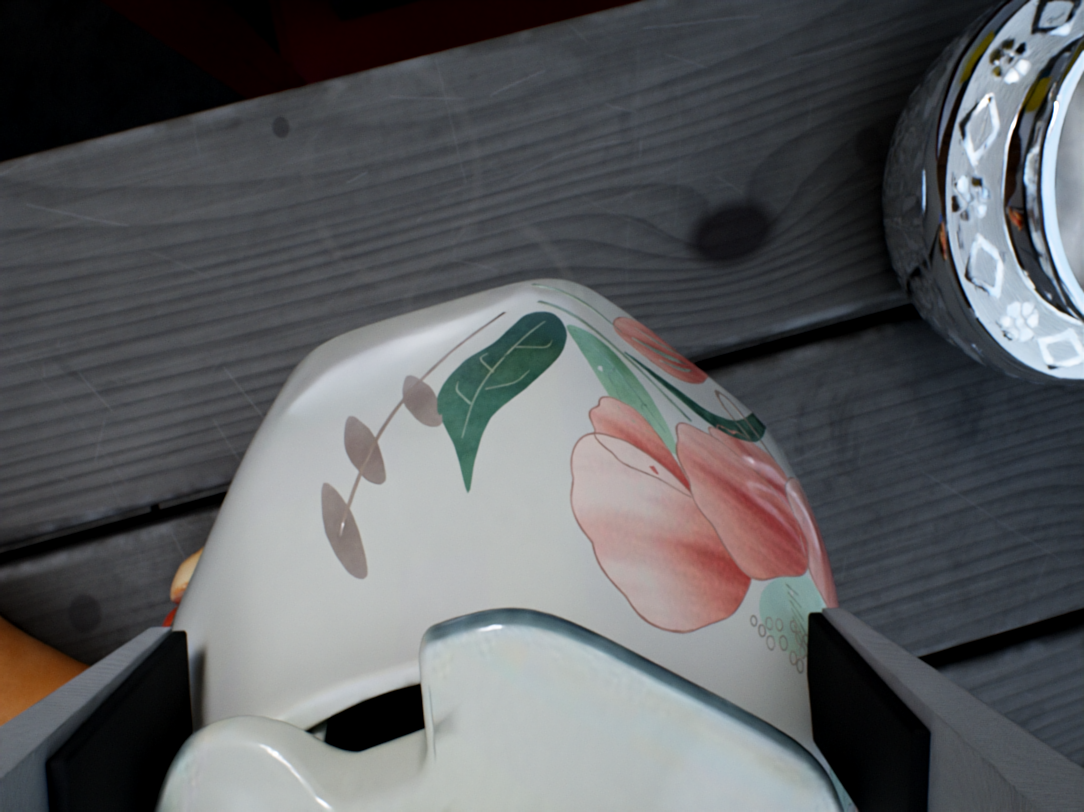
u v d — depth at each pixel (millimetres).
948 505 381
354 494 117
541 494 112
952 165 282
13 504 346
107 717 93
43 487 347
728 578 119
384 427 123
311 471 121
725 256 359
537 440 117
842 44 352
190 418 348
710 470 128
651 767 97
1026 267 280
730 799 99
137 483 350
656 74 347
